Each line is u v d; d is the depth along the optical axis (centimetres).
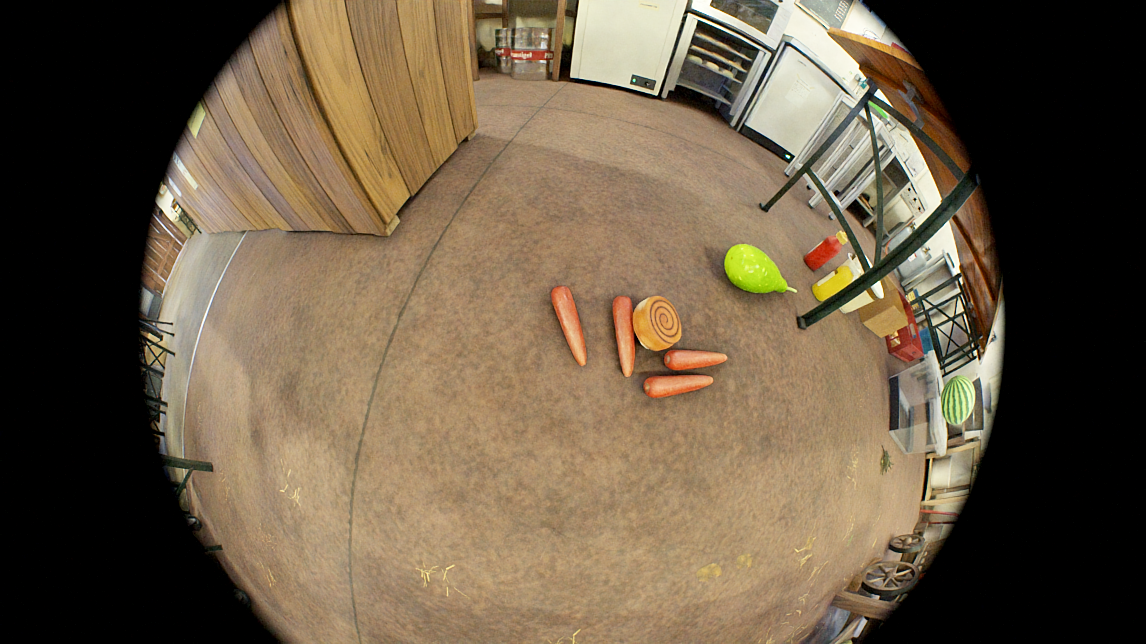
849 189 100.4
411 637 14.6
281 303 39.4
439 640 16.2
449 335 42.8
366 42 14.0
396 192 45.5
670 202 65.0
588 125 82.3
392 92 28.6
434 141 51.2
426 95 38.6
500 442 36.7
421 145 46.9
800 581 22.2
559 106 90.4
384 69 22.6
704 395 43.1
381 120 30.5
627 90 119.0
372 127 29.3
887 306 46.4
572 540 31.0
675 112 109.5
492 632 20.0
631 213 60.4
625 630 22.0
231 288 36.3
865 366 52.0
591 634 21.6
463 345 42.4
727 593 24.8
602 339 45.6
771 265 45.4
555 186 61.9
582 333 45.7
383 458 32.1
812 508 32.3
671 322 42.1
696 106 129.8
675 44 96.4
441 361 40.8
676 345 46.7
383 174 38.8
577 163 68.0
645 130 87.1
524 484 34.3
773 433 40.7
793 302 56.6
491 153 67.5
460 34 33.2
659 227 59.6
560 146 72.0
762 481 36.2
